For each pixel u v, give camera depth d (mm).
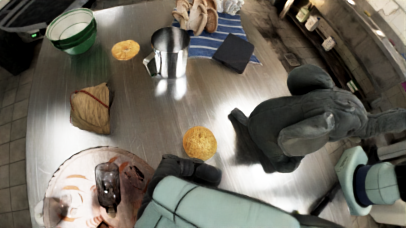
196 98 392
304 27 1900
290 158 312
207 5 473
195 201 58
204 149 312
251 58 478
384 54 995
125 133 332
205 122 372
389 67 984
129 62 403
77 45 338
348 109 186
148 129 344
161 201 62
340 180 435
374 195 327
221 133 368
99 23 448
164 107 370
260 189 332
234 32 518
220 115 385
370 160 448
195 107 383
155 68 385
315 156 387
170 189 64
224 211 52
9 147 876
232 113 375
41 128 295
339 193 355
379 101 1368
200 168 114
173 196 61
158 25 476
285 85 464
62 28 344
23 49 1136
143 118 351
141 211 73
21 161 870
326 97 212
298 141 241
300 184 350
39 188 247
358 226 1094
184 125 361
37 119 300
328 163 386
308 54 1911
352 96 193
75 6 602
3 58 882
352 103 187
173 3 541
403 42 1005
